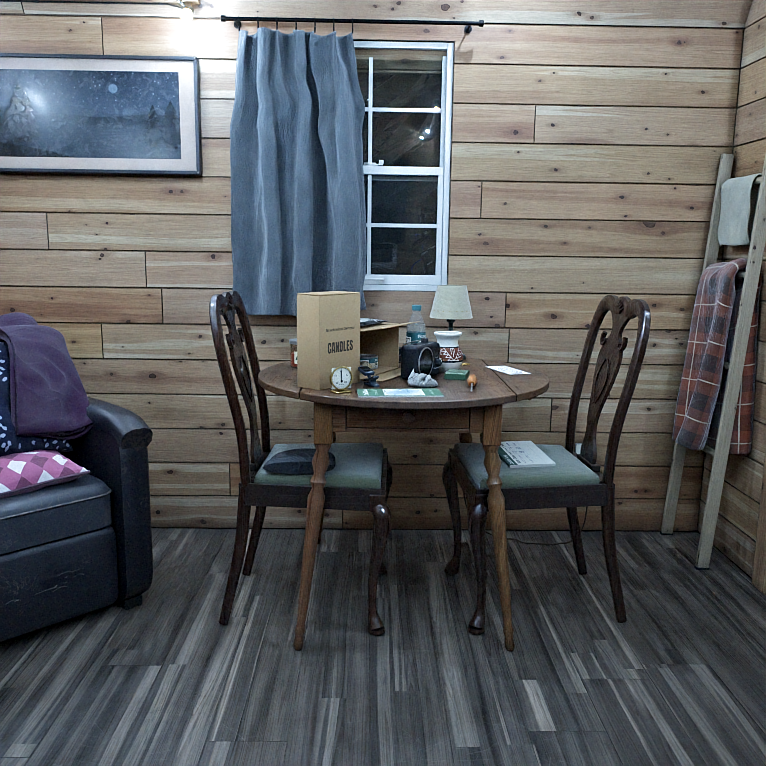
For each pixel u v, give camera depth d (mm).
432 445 3066
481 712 1903
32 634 2252
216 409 3025
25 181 2853
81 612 2274
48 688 1980
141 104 2775
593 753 1754
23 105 2769
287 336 2976
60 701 1925
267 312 2821
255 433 2393
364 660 2135
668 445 3083
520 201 2899
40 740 1773
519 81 2819
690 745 1787
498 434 2123
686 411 2889
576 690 2004
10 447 2257
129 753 1732
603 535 2320
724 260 2936
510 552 2910
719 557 2890
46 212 2882
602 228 2922
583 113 2843
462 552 2904
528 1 2734
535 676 2067
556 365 3016
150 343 2972
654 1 2738
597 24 2784
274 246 2796
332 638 2253
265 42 2655
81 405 2425
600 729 1842
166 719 1858
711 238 2894
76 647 2183
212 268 2924
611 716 1894
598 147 2867
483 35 2787
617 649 2213
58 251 2902
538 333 2992
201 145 2836
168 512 3098
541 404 3044
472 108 2833
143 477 2343
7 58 2739
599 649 2212
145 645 2199
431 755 1739
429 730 1829
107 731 1809
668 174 2889
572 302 2972
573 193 2897
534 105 2837
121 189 2865
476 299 2963
